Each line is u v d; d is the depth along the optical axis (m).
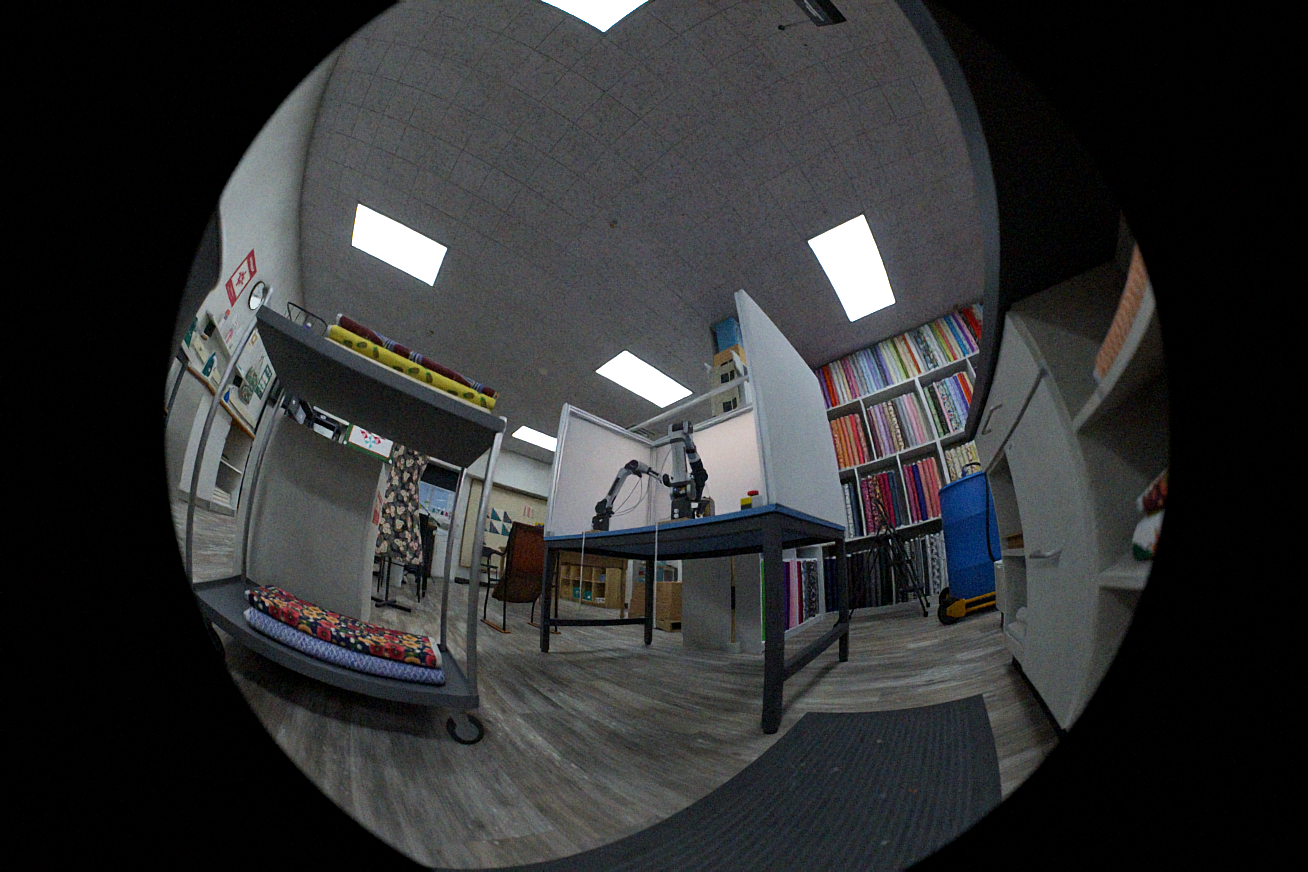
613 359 3.566
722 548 1.862
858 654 1.191
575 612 3.602
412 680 0.404
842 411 3.297
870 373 3.048
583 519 2.090
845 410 3.275
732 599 1.876
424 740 0.306
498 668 1.022
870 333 2.972
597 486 2.269
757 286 2.602
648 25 0.697
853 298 2.572
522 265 2.359
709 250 2.297
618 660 1.520
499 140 1.318
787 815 0.210
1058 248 0.152
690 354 3.491
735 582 1.957
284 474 0.486
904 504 2.584
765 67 0.924
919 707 0.450
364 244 1.694
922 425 2.482
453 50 0.530
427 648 0.509
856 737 0.432
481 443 0.822
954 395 2.262
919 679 0.636
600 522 1.567
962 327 2.312
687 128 1.393
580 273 2.497
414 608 1.620
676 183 1.778
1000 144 0.095
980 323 2.130
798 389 1.453
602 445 2.424
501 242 2.114
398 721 0.322
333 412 0.653
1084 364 0.167
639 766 0.451
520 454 6.255
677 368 3.722
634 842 0.170
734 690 1.015
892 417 2.726
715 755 0.503
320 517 0.576
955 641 0.820
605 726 0.670
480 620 1.966
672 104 1.236
